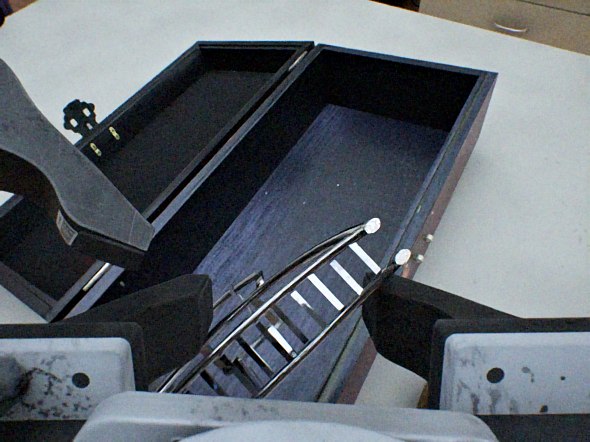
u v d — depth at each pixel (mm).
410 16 567
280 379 112
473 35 527
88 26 633
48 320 258
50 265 347
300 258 126
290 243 346
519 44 507
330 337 290
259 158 371
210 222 339
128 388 66
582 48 1466
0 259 374
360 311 227
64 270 337
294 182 389
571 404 66
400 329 115
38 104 524
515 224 355
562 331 68
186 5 644
